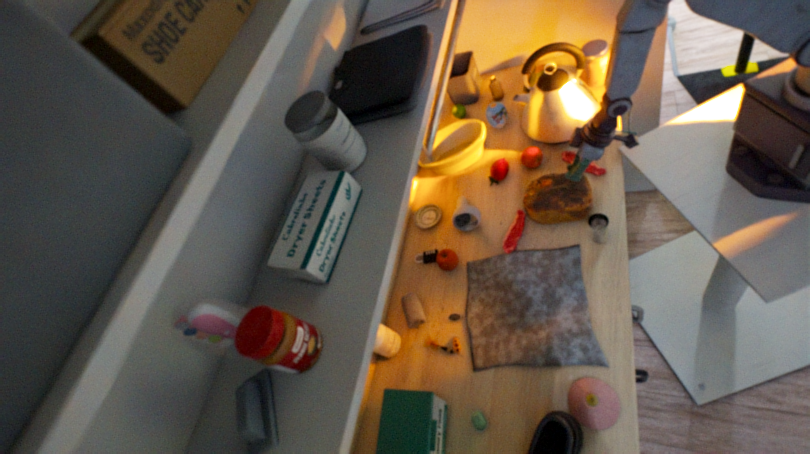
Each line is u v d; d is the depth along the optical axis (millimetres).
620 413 795
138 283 308
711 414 1415
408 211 1304
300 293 689
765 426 1339
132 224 327
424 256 1186
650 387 1533
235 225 733
